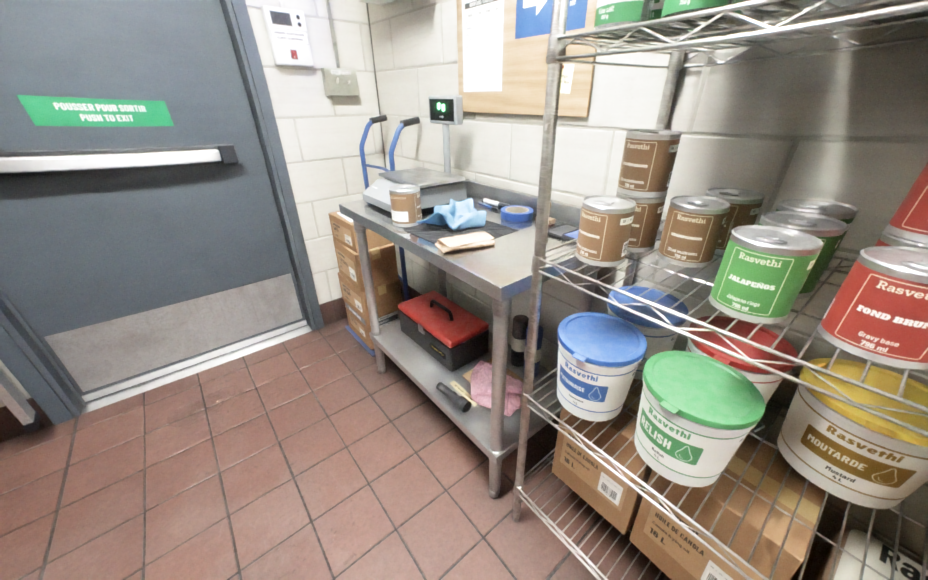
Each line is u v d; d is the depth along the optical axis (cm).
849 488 67.4
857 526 86.4
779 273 48.9
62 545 117.1
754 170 79.9
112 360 167.8
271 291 200.6
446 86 149.4
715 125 82.8
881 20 63.2
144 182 153.5
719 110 81.5
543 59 109.9
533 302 79.8
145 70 143.6
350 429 151.7
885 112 65.1
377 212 133.0
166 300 172.1
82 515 124.5
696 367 72.7
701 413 61.8
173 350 180.9
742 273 51.6
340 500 125.0
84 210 146.3
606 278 117.4
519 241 105.3
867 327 44.7
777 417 91.1
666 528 85.2
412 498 125.2
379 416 157.8
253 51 154.2
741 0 53.9
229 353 197.1
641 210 72.4
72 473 138.0
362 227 146.8
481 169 148.0
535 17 107.9
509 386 134.3
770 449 83.3
